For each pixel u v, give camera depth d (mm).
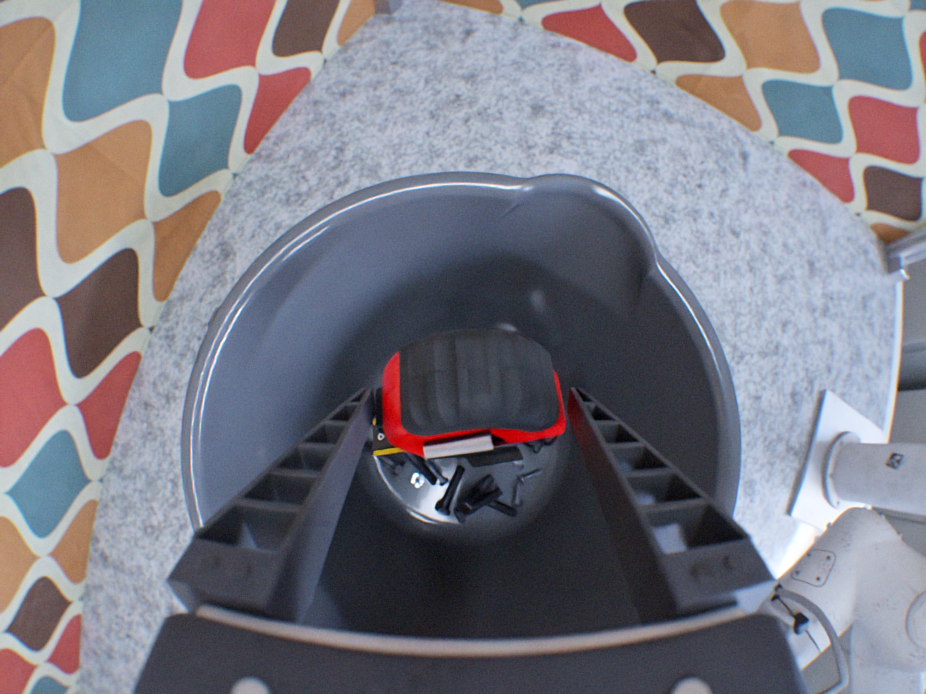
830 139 415
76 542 364
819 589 175
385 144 486
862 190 446
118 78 226
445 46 518
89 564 390
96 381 365
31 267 227
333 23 464
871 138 353
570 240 252
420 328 408
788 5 273
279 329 247
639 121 502
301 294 244
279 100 471
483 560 362
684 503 77
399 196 216
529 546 357
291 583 65
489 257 286
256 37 357
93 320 334
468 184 216
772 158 505
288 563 65
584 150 490
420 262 288
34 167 188
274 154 484
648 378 267
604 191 217
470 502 378
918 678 107
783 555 414
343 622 225
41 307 254
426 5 536
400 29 524
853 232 493
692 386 223
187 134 354
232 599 54
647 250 214
